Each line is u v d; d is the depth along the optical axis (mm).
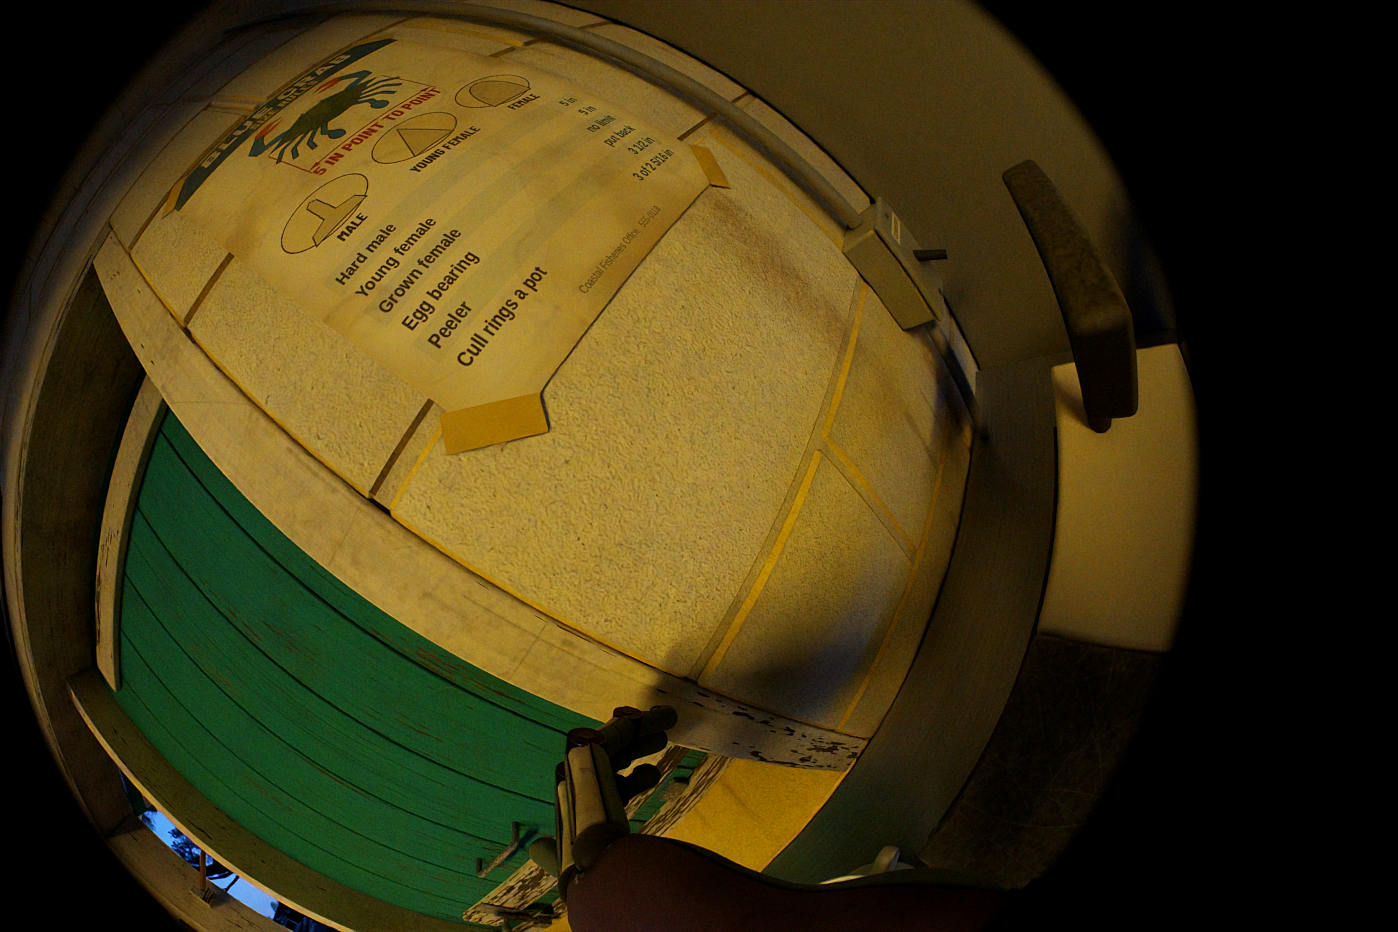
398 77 144
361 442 149
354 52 128
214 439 125
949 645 217
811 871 162
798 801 248
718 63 208
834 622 212
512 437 163
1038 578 146
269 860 171
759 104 232
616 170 182
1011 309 206
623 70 192
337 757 268
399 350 152
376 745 283
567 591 169
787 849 206
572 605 170
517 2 169
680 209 191
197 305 119
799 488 210
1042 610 75
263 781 227
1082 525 62
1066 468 82
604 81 187
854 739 229
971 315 269
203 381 122
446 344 158
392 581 151
